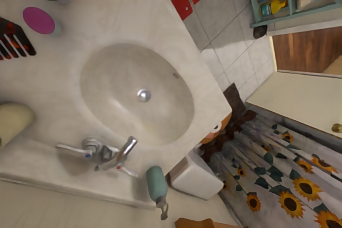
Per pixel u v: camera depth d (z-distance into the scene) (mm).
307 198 1011
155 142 505
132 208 425
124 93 484
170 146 509
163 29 319
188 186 759
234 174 1373
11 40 231
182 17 1024
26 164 277
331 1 895
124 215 385
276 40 1522
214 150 1720
